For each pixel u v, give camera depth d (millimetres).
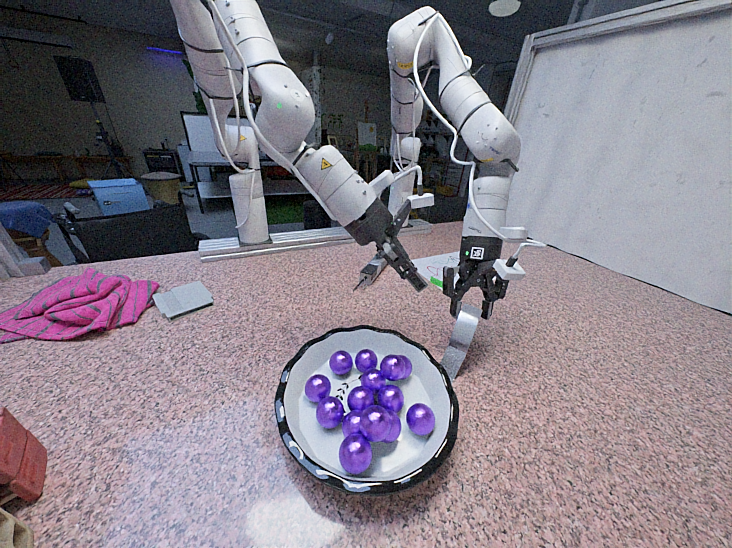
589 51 925
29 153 4889
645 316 711
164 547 273
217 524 291
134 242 1428
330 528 295
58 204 3858
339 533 291
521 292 778
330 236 962
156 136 5587
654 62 792
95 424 374
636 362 556
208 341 526
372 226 401
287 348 524
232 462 344
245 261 830
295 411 390
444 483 340
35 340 498
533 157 1143
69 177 5273
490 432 403
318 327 584
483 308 540
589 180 987
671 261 837
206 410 403
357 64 5962
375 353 517
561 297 768
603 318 689
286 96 328
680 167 780
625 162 893
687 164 768
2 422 285
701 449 402
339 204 390
